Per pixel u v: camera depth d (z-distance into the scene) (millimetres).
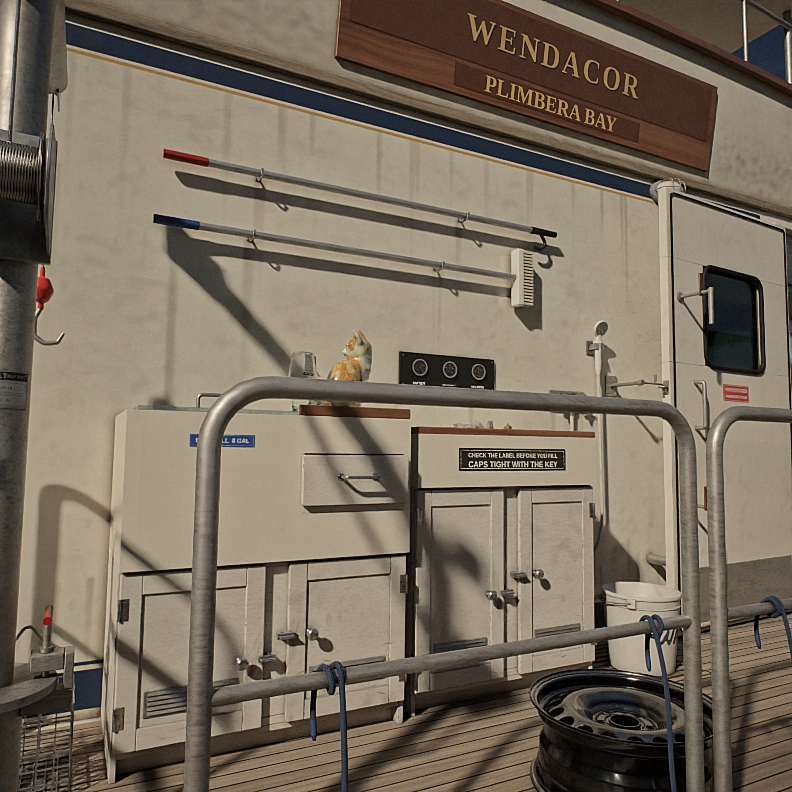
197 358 2022
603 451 2779
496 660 1981
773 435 3115
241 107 2142
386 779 1505
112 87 1960
